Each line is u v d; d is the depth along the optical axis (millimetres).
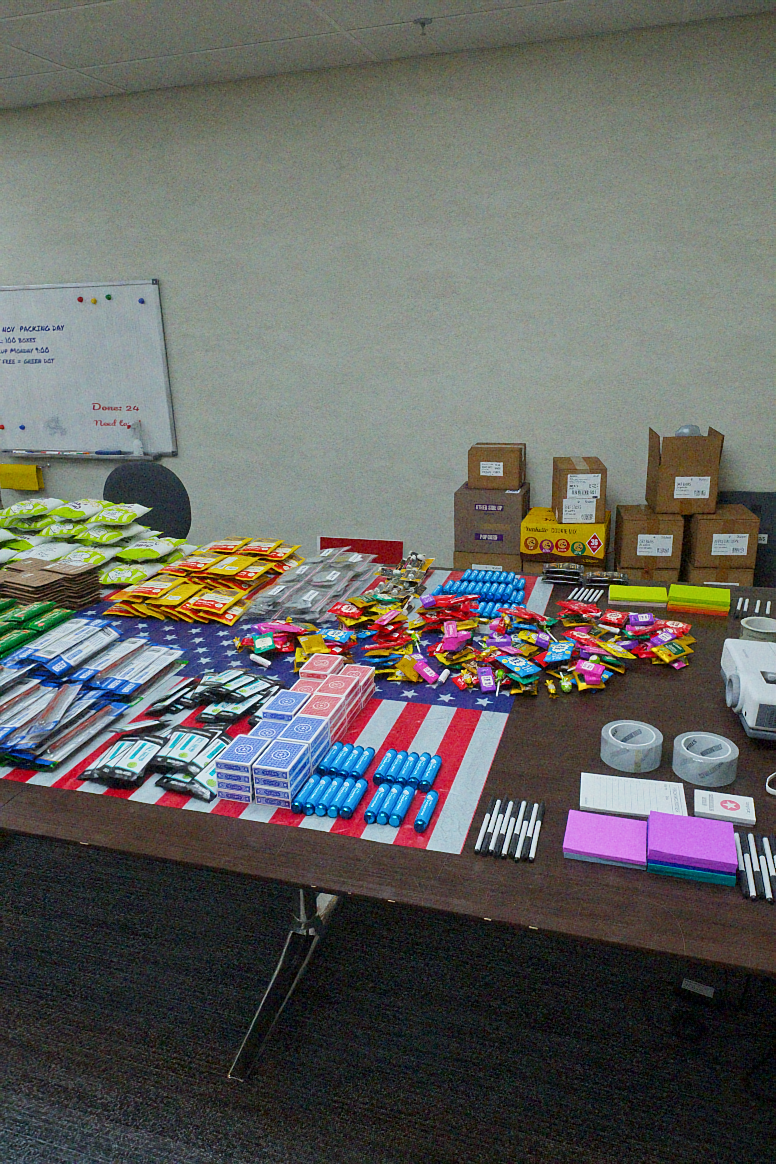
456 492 3581
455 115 3451
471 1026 2054
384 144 3570
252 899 2522
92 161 3990
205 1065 1973
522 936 2338
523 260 3548
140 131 3873
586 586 2417
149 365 4224
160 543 2654
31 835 1356
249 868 1250
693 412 3535
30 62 3316
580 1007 2098
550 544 3373
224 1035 2053
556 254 3502
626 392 3591
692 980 2129
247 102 3687
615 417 3637
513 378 3716
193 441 4304
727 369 3443
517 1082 1903
